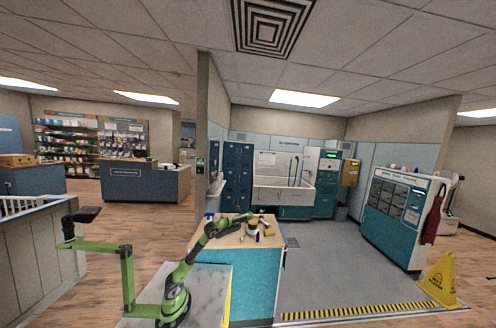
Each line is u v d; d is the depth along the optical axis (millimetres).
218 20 861
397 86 1509
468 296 1500
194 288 772
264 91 2018
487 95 1533
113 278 1366
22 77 2372
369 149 2588
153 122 4166
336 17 772
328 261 1796
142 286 1319
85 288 1261
